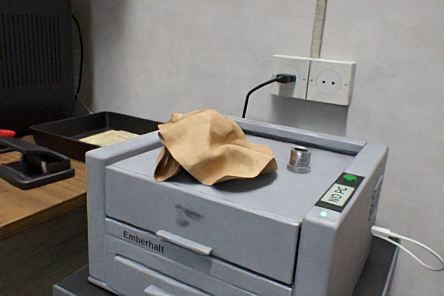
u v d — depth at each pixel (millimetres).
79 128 1018
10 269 627
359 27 788
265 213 440
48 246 684
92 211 579
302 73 828
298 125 894
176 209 498
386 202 834
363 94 811
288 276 437
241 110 957
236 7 908
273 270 445
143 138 641
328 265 412
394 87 780
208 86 989
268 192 498
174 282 522
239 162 512
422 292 836
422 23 734
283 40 870
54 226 687
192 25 975
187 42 992
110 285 594
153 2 1017
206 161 493
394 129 796
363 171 559
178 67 1021
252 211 444
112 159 561
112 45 1116
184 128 514
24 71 955
